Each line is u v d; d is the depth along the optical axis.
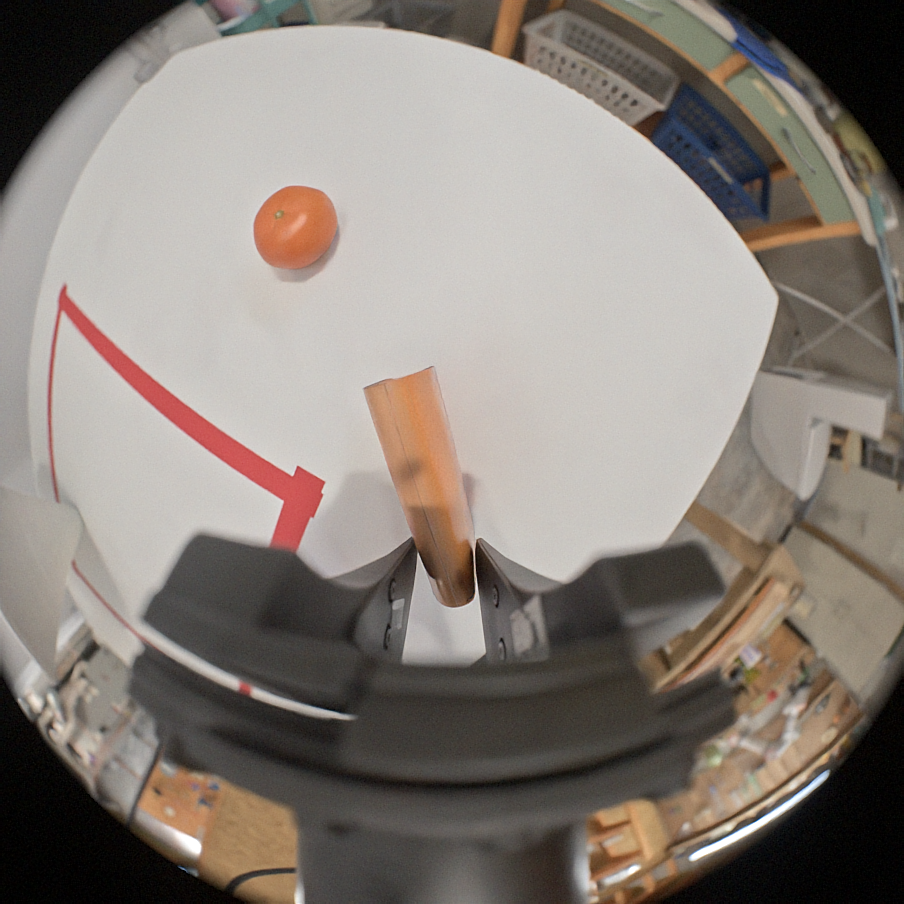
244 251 0.147
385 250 0.155
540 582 0.071
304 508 0.193
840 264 0.408
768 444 1.013
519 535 0.206
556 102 0.124
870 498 0.721
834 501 1.139
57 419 0.156
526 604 0.058
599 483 0.199
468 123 0.131
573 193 0.147
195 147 0.111
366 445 0.184
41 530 0.100
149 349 0.156
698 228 0.151
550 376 0.178
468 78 0.117
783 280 0.873
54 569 0.104
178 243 0.137
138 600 0.227
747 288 0.163
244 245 0.145
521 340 0.172
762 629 0.602
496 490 0.196
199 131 0.105
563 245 0.157
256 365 0.167
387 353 0.171
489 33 0.512
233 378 0.168
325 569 0.208
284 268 0.138
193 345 0.160
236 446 0.180
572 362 0.176
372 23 0.323
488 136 0.135
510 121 0.131
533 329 0.171
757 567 0.592
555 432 0.187
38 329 0.117
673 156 0.559
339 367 0.171
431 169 0.141
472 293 0.164
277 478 0.187
